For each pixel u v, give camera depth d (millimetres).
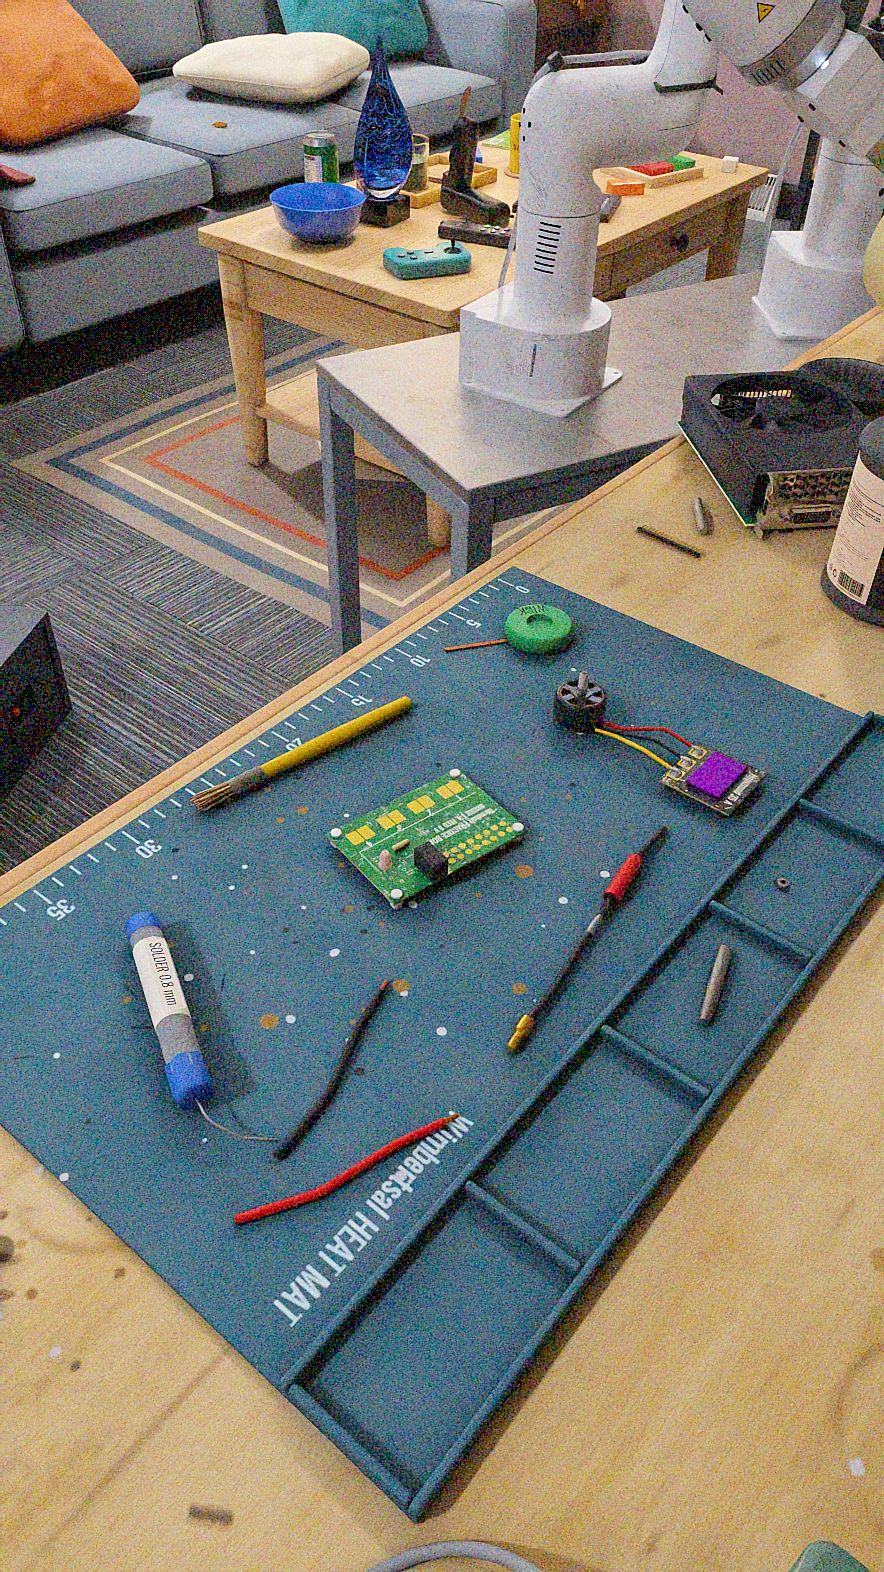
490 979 494
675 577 743
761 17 786
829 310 1315
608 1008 477
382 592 2088
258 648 1955
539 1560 341
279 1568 339
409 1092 452
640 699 642
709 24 798
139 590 2080
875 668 673
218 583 2103
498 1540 345
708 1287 401
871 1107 455
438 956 503
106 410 2624
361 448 2225
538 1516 349
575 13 3618
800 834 565
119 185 2507
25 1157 432
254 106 2920
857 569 696
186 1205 416
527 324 1154
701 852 554
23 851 1590
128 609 2034
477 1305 392
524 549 767
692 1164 435
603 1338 388
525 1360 373
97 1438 363
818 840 562
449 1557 341
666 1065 457
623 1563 341
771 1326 392
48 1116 442
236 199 2824
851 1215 422
